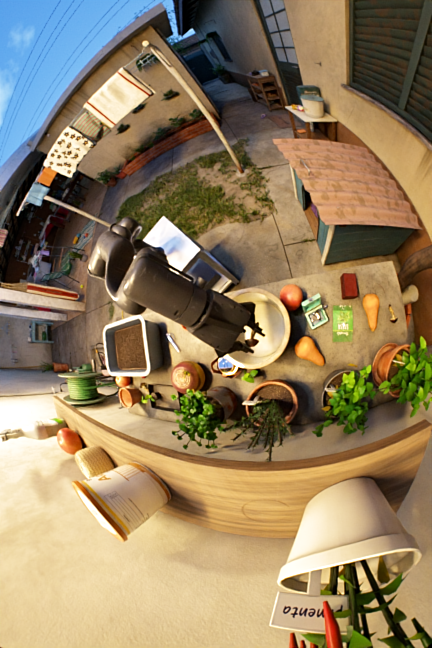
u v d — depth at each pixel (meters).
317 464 0.122
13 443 0.203
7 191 1.189
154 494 0.160
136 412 0.854
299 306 0.584
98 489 0.116
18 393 0.766
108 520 0.076
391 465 0.070
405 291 0.595
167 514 0.186
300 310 0.582
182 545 0.104
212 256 1.555
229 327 0.361
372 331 0.456
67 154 0.610
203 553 0.088
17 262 3.340
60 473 0.210
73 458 0.311
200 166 1.936
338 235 0.789
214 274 1.404
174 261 1.011
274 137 1.510
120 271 0.415
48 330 3.725
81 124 0.529
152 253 0.317
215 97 2.234
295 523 0.102
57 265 4.085
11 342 2.418
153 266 0.270
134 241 0.881
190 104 1.521
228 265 1.638
